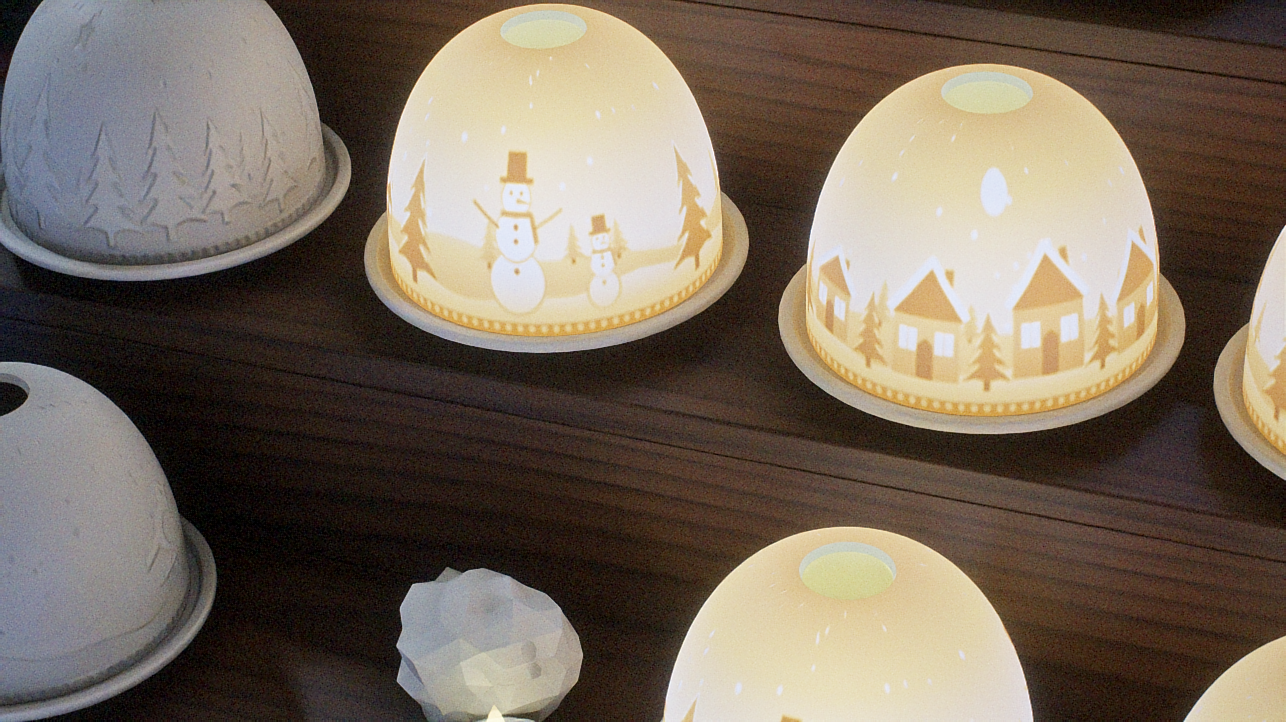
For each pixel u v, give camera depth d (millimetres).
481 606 831
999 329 793
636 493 857
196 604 877
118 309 896
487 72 839
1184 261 886
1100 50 859
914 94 813
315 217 908
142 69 873
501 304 847
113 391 915
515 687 824
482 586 836
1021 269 789
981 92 849
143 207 882
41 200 894
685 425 836
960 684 748
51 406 844
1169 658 816
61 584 833
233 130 884
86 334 907
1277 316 779
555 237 835
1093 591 814
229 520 925
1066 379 805
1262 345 787
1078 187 793
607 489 861
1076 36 860
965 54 878
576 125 831
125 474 849
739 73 911
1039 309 792
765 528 846
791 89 907
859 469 821
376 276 877
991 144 791
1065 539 808
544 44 898
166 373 903
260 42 894
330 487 902
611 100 836
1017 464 807
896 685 740
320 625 890
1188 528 790
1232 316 867
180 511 932
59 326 908
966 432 801
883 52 888
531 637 825
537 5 869
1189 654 813
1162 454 809
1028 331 794
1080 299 796
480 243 840
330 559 918
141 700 863
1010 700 763
